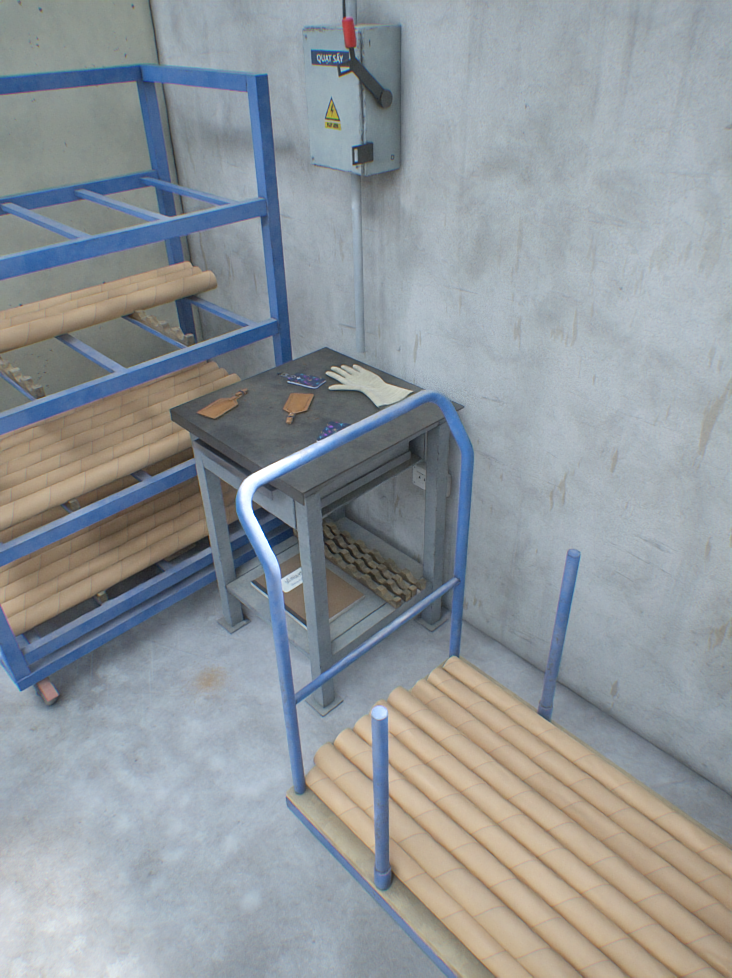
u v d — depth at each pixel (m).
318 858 1.729
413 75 1.642
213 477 2.042
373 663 2.224
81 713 2.095
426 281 1.872
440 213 1.748
